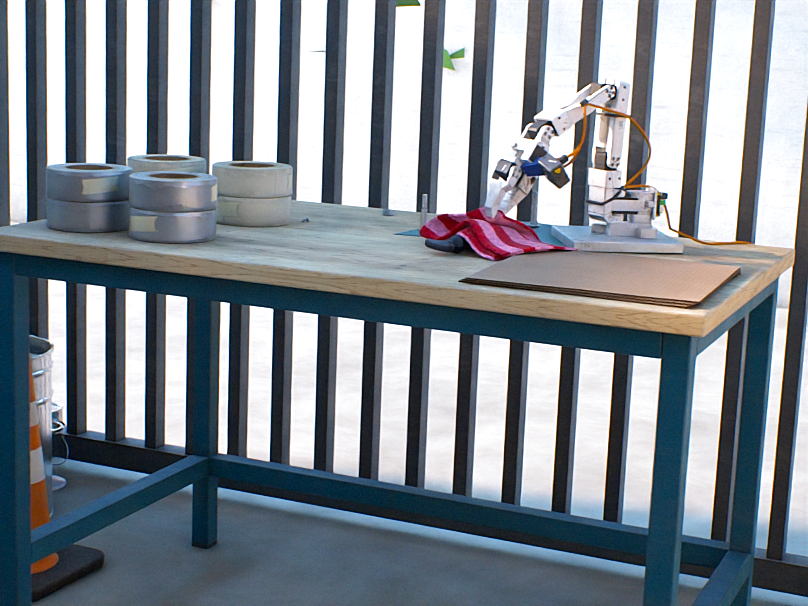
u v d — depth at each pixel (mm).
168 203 2350
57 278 2390
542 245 2357
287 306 2225
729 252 2500
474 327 2107
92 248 2329
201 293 2284
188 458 3058
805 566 2865
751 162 2792
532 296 2043
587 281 2111
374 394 3200
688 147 2836
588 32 2880
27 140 3463
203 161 2666
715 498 2925
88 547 3034
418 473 3187
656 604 2061
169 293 2307
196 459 3054
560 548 3066
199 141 3275
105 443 3498
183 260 2264
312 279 2178
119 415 3500
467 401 3110
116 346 3456
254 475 3034
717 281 2153
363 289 2146
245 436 3384
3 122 3506
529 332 2074
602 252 2447
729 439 2894
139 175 2399
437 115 3059
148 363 3424
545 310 2038
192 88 3260
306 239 2461
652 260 2315
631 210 2511
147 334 3413
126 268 2333
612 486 3009
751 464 2609
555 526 2780
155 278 2314
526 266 2216
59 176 2431
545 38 2948
